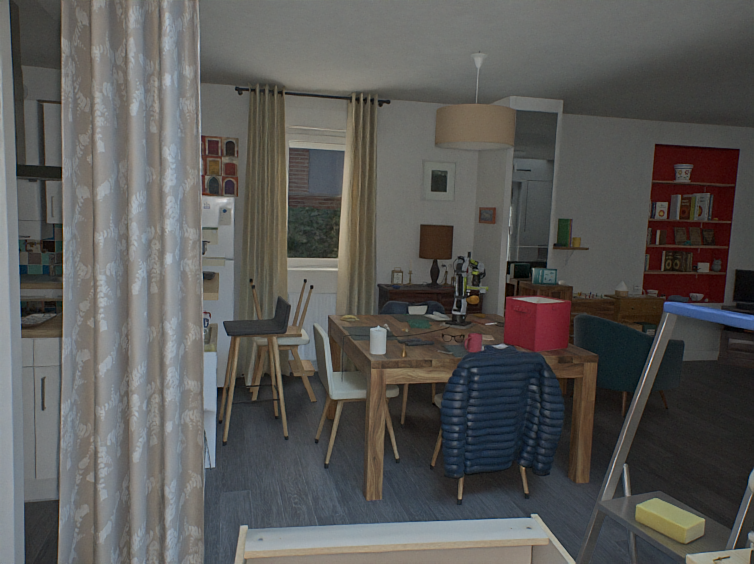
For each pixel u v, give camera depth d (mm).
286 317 3972
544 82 4727
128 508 2013
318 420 4446
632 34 3440
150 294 1932
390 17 3272
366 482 3253
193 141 1921
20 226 4691
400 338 3746
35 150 4660
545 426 3186
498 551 1671
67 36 1665
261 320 4278
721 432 4545
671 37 3478
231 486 3366
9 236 1719
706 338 6866
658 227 6821
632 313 6244
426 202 5870
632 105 5574
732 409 5114
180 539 2015
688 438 4389
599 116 6222
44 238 4844
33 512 3036
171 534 1867
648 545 2935
